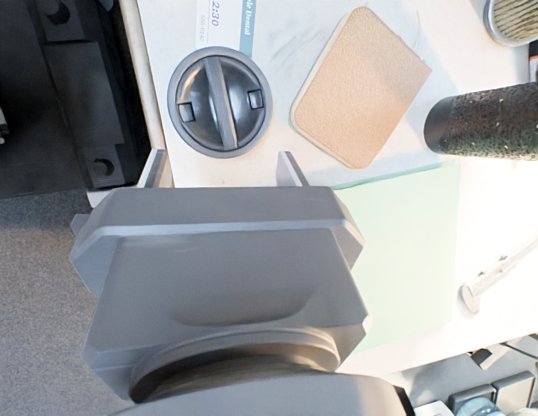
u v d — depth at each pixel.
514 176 0.361
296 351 0.073
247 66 0.229
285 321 0.072
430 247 0.353
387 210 0.323
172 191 0.109
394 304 0.368
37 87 0.684
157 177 0.137
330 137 0.269
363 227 0.323
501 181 0.359
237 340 0.065
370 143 0.280
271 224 0.103
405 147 0.315
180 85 0.222
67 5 0.619
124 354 0.070
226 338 0.065
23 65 0.666
